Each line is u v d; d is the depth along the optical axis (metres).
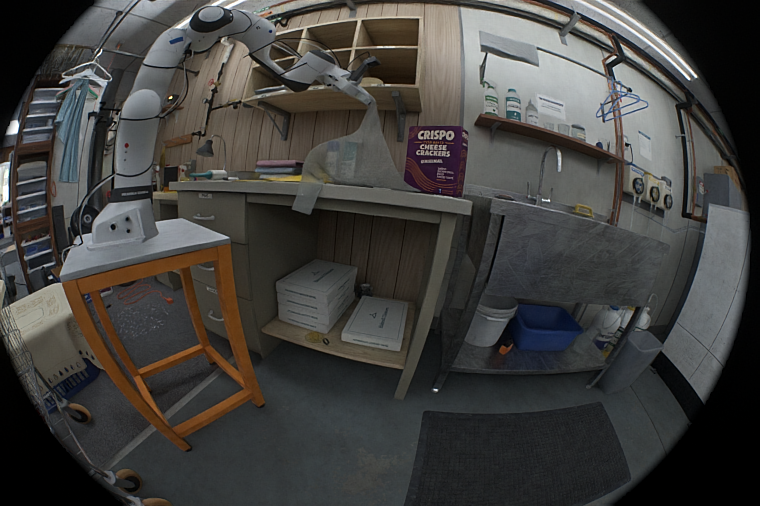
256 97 0.949
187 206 0.831
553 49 0.742
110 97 1.041
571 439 0.401
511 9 0.652
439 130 0.577
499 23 0.786
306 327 0.991
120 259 0.271
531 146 1.007
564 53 0.723
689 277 0.651
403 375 0.768
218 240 0.474
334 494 0.338
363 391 0.853
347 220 1.360
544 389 0.767
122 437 0.218
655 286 0.867
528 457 0.400
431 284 0.659
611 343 0.866
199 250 0.436
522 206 0.594
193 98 1.424
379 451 0.540
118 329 0.759
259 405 0.656
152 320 0.972
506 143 1.043
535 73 0.857
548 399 0.692
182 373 0.702
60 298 0.357
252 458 0.420
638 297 0.512
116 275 0.263
